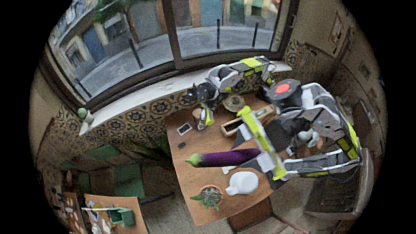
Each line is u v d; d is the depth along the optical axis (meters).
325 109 0.094
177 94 0.631
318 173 0.203
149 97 0.552
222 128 0.594
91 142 0.590
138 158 1.213
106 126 0.564
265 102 0.732
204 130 0.629
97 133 0.561
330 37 0.379
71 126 0.352
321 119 0.109
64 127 0.301
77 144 0.496
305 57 0.635
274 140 0.120
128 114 0.587
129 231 0.276
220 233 0.750
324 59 0.753
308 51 0.582
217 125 0.644
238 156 0.246
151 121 0.739
